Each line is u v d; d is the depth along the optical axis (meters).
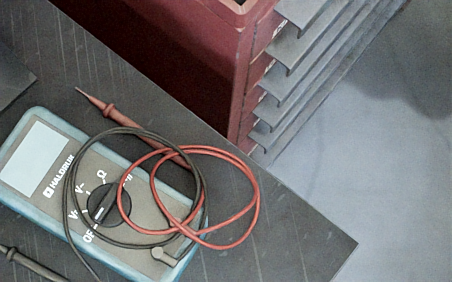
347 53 1.141
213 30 0.730
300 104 1.112
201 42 0.776
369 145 1.666
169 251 0.646
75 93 0.723
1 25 0.742
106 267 0.676
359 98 1.698
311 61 0.925
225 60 0.771
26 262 0.663
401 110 1.693
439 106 1.698
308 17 0.731
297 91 1.015
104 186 0.657
